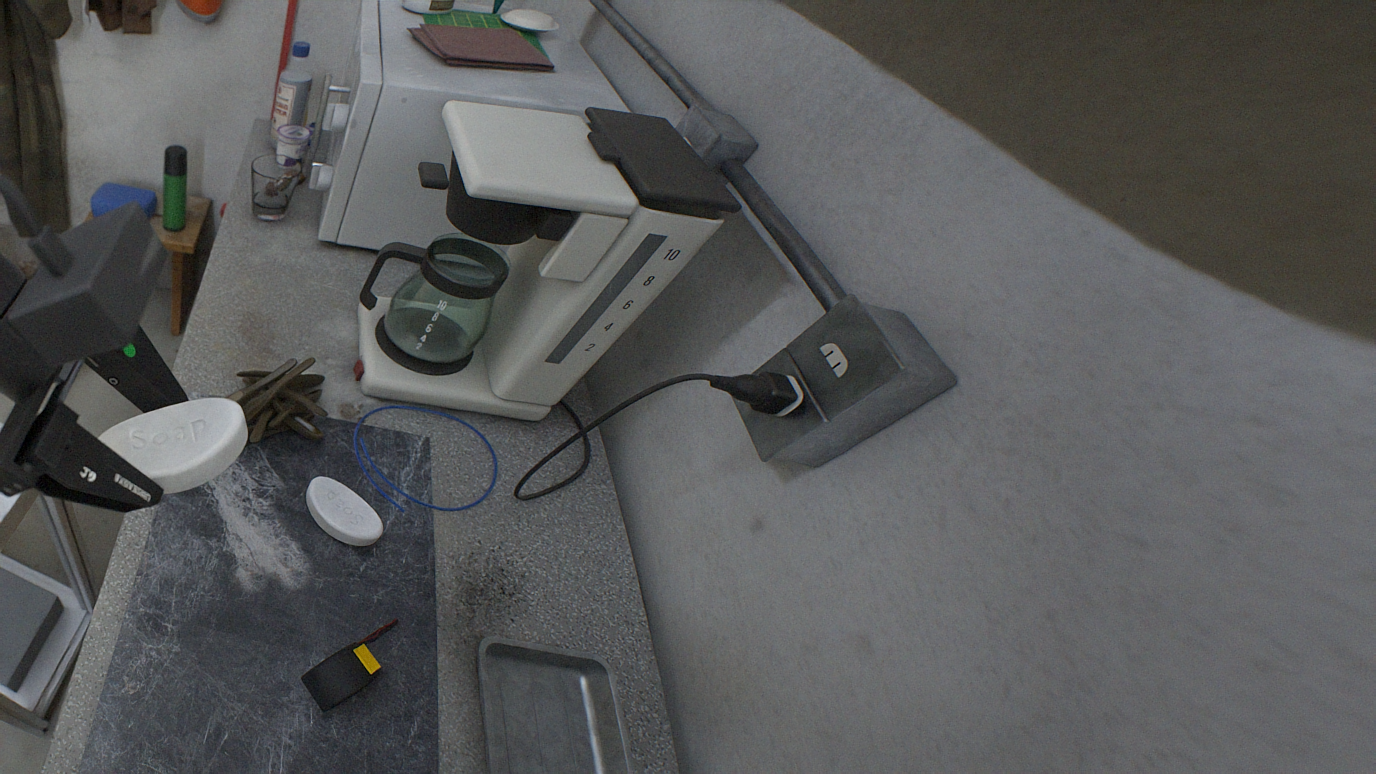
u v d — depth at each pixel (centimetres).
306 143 100.8
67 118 177.3
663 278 46.0
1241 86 20.2
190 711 48.2
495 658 49.4
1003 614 25.5
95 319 20.2
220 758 45.9
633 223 43.1
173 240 170.2
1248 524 18.3
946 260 31.3
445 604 53.2
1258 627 17.8
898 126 35.3
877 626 32.4
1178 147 21.4
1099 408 22.8
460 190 50.5
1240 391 19.0
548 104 62.7
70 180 196.8
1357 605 16.5
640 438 61.1
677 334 57.9
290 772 45.0
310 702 48.3
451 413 67.5
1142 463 21.1
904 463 32.6
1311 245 18.3
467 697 48.0
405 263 86.0
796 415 37.6
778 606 40.2
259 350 75.1
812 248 42.3
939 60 32.3
